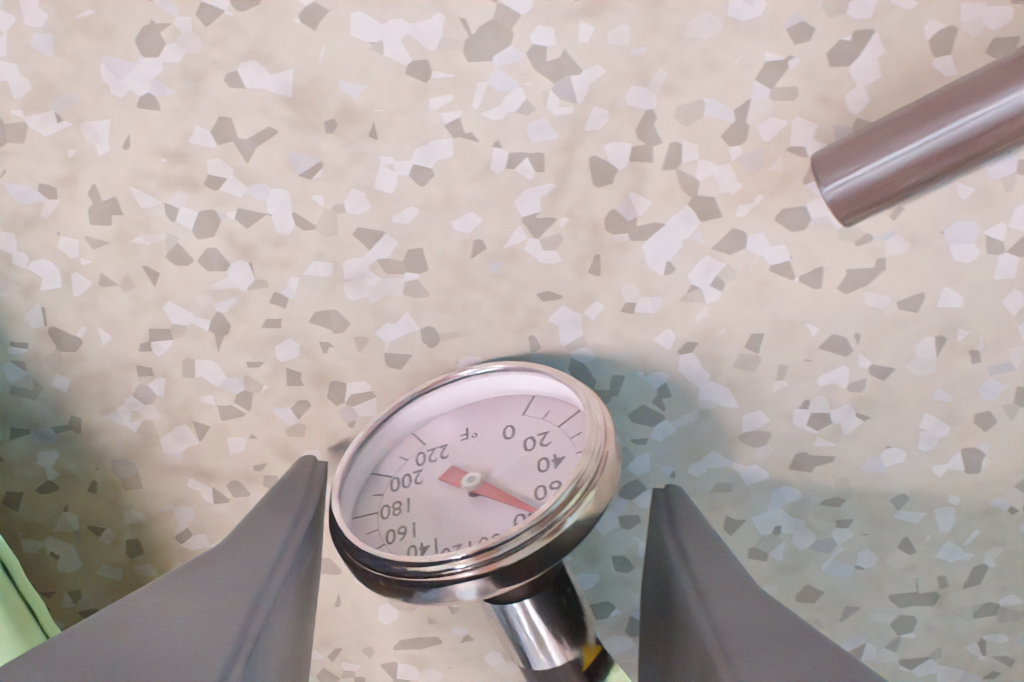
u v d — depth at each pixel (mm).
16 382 220
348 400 219
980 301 207
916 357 212
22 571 213
